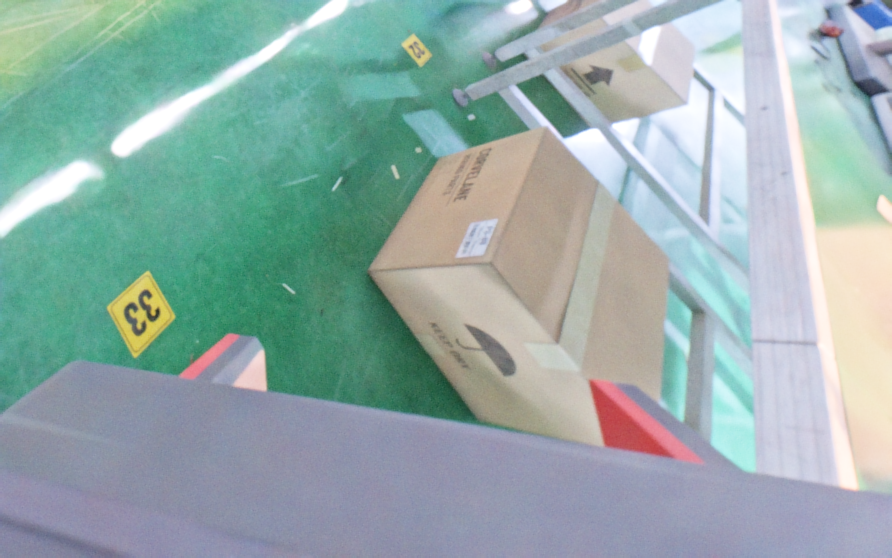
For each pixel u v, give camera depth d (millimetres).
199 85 1131
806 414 259
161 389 58
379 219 1134
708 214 1442
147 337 810
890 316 334
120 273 847
